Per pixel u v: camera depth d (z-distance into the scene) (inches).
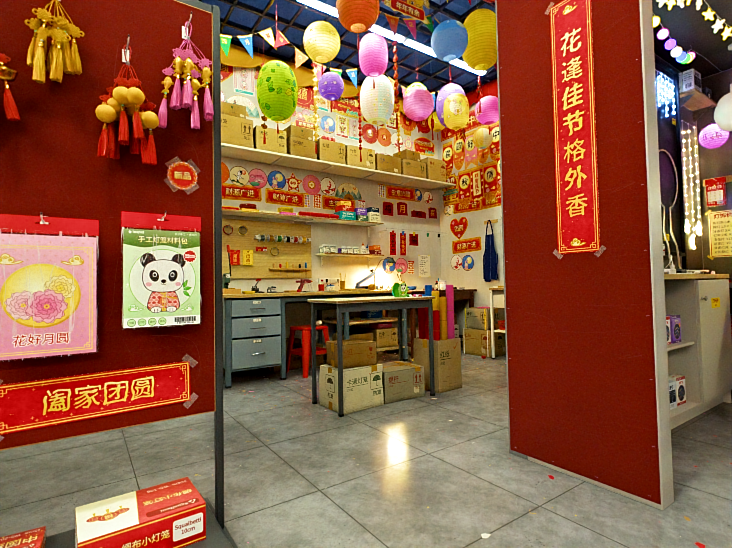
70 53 44.77
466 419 99.59
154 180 51.22
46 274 43.09
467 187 211.29
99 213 47.82
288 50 179.56
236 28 154.83
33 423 43.70
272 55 173.55
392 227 208.53
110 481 70.88
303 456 79.73
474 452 80.01
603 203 65.10
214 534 50.47
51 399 44.62
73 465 77.71
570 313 69.45
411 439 87.40
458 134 216.48
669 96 116.19
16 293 41.67
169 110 52.51
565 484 66.65
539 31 74.30
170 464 77.29
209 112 52.15
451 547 51.28
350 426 96.26
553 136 72.04
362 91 157.01
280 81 130.76
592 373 66.44
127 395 48.65
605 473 64.75
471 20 135.96
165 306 49.37
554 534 53.50
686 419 95.16
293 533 54.85
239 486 68.17
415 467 73.95
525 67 76.63
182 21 53.82
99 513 47.70
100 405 47.11
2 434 42.32
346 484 68.12
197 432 94.28
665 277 85.85
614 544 51.23
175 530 47.62
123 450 84.52
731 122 110.53
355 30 116.50
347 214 184.69
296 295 149.04
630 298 61.86
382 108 155.03
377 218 193.80
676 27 104.71
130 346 49.07
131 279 47.46
